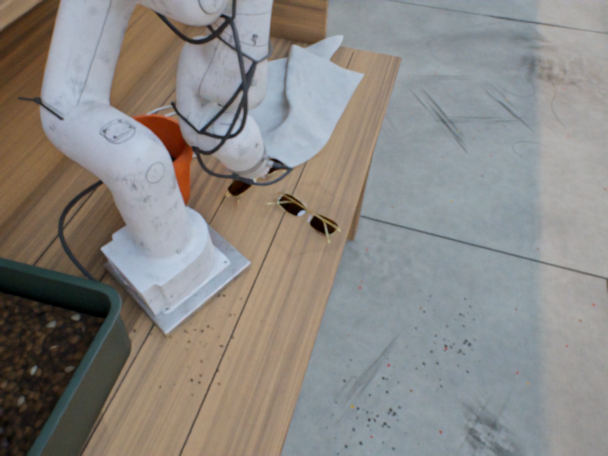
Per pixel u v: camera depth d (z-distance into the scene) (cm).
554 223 171.6
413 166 189.5
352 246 164.1
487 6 272.4
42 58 73.8
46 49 74.2
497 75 229.7
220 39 51.9
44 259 71.8
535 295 152.6
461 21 261.7
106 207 78.5
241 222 76.8
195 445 55.5
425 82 225.7
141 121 73.7
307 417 127.9
